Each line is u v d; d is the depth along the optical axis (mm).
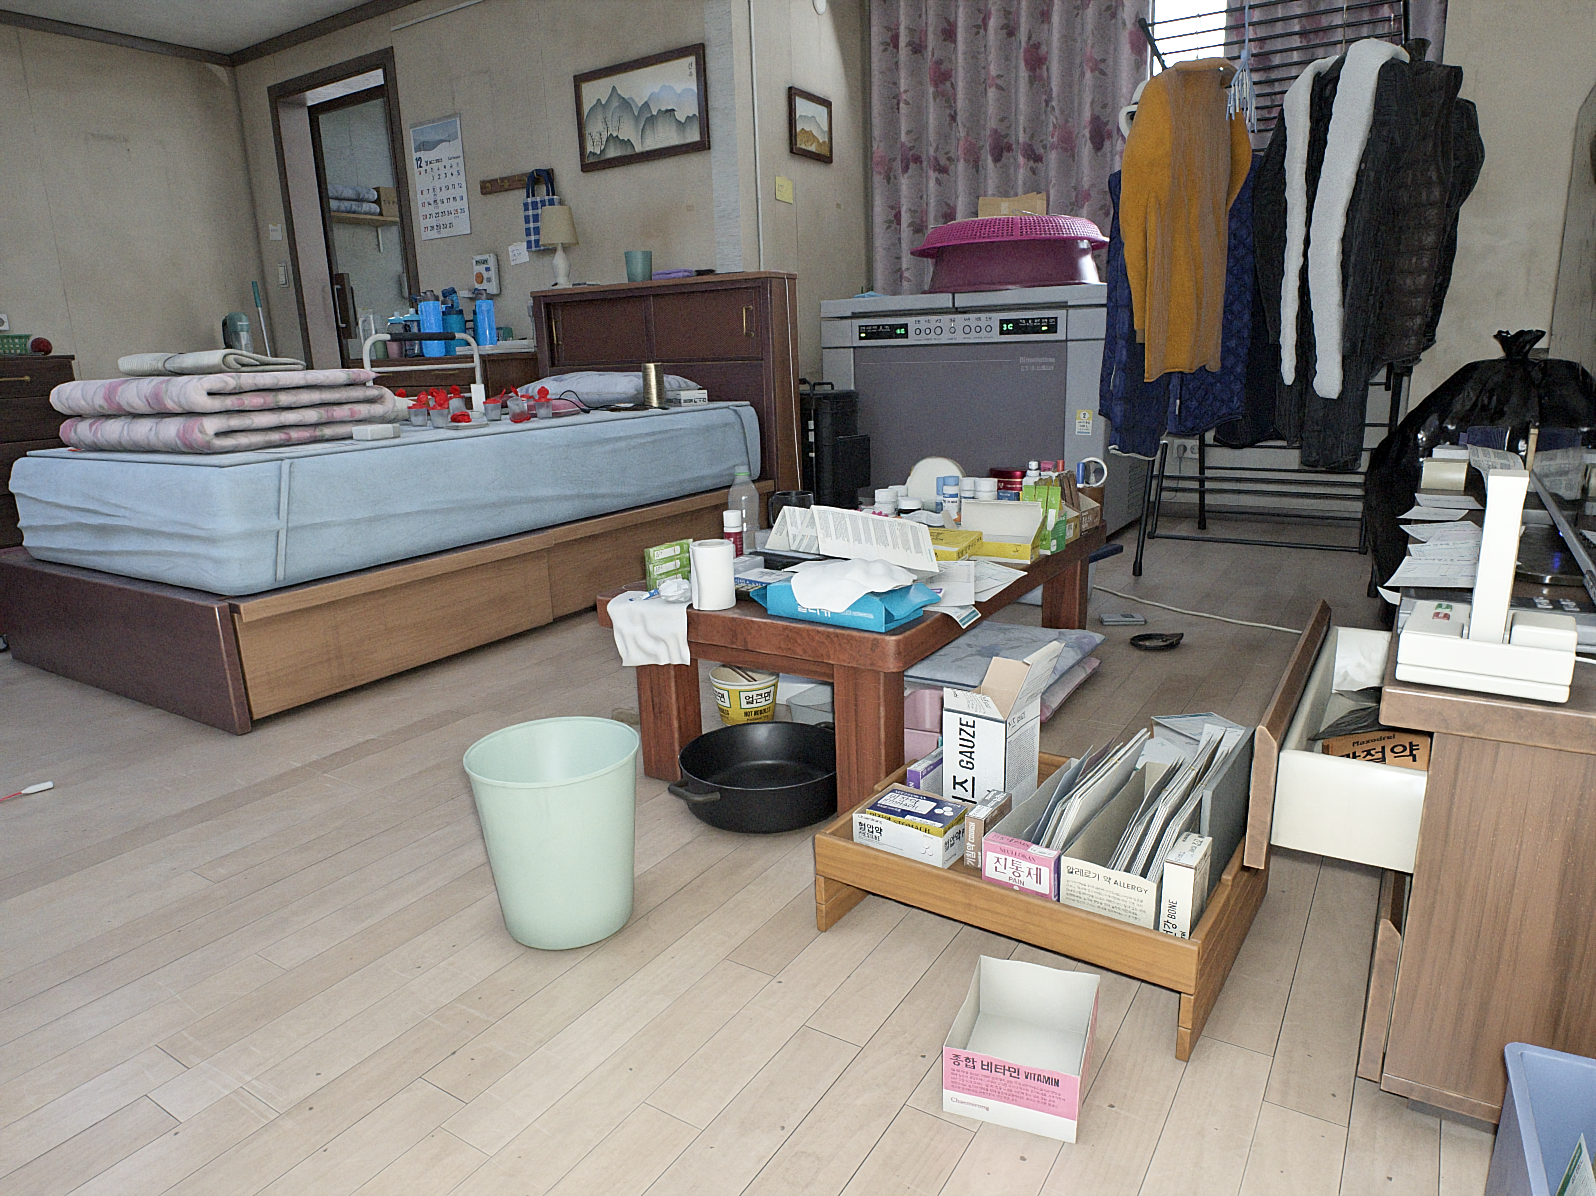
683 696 1684
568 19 3852
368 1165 910
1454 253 2293
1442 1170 858
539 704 2127
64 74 4426
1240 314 2814
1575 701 771
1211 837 1047
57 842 1561
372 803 1673
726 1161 905
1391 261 2292
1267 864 1279
